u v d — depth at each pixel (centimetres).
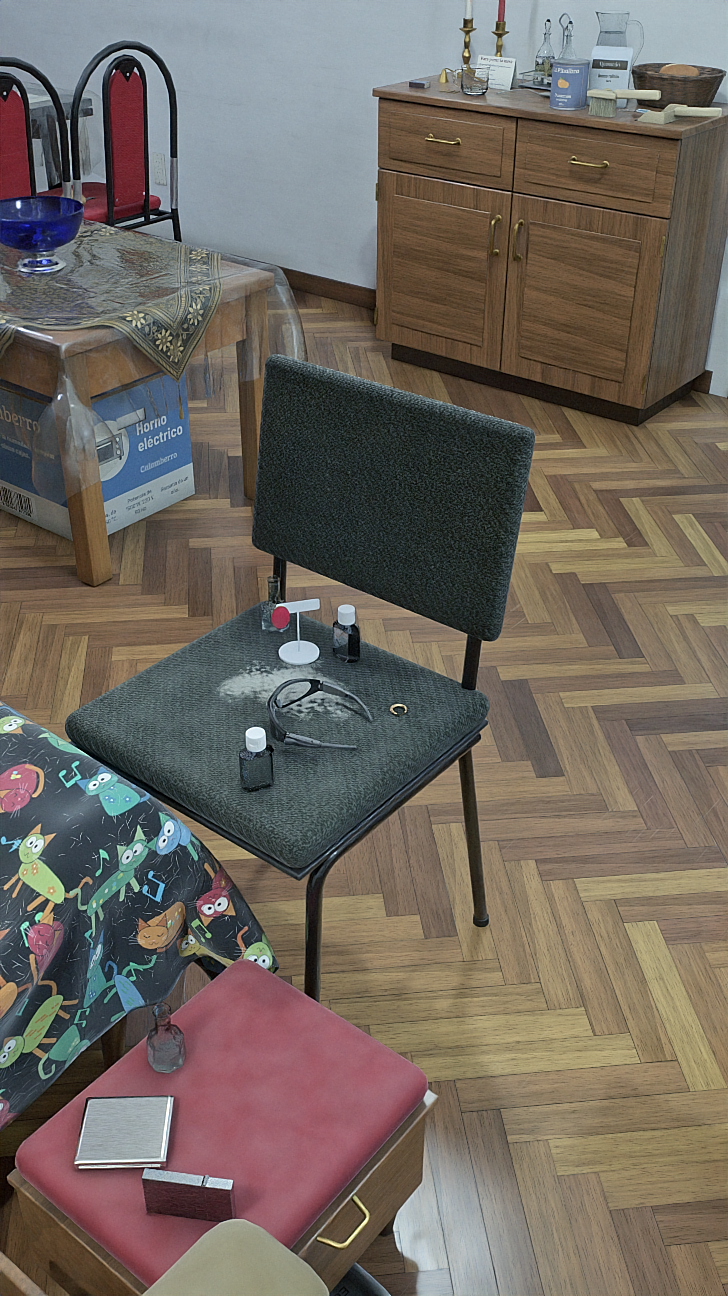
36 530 319.8
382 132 383.3
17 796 153.4
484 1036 185.1
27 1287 125.5
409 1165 149.2
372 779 159.0
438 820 225.7
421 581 172.0
